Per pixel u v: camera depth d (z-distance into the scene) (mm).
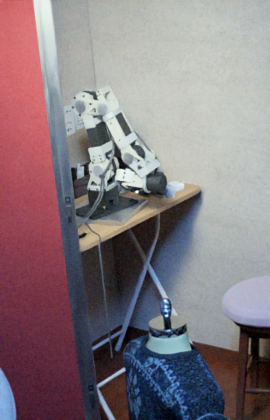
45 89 3379
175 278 4362
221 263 4197
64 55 4159
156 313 4480
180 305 4388
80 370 3663
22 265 3555
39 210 3497
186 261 4301
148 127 4217
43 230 3517
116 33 4176
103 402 3889
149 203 3981
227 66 3914
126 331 4604
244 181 4018
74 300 3585
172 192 3887
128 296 4548
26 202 3490
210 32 3914
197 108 4050
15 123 3414
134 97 4215
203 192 4149
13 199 3488
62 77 4165
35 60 3353
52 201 3487
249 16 3795
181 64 4034
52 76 3371
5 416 2778
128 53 4169
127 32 4142
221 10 3857
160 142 4204
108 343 4554
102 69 4271
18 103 3394
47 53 3350
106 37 4211
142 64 4144
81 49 4229
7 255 3545
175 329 2896
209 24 3906
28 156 3445
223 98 3966
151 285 4451
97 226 3798
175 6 3972
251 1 3771
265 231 4027
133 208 3887
